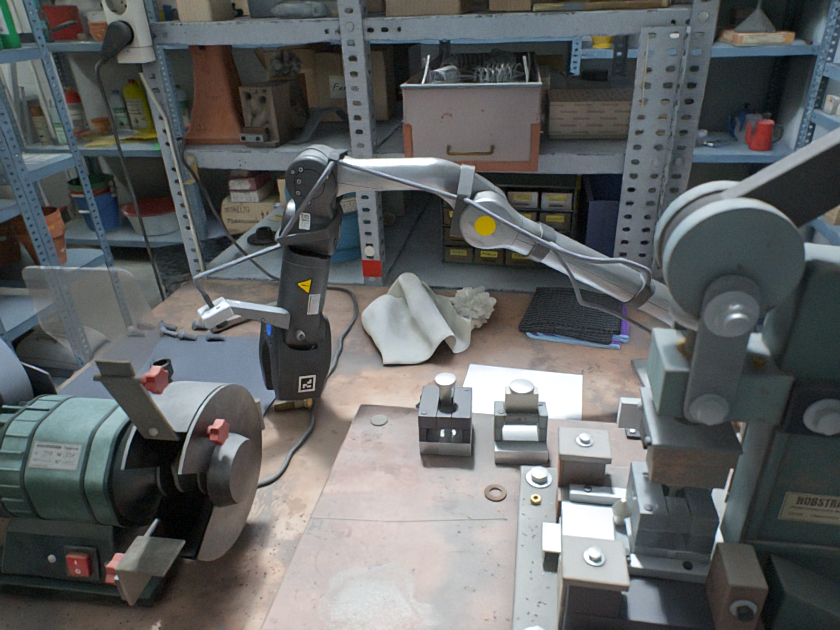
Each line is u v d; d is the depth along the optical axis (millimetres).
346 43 1041
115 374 476
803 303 381
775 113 3067
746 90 3062
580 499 559
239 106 1236
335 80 1363
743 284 365
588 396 893
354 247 1369
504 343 1033
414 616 523
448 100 936
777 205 367
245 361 999
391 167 751
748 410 416
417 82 1068
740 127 2995
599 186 1413
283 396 826
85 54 3549
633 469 518
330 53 1337
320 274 809
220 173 3768
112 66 3556
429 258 1371
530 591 518
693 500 485
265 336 845
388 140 1210
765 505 456
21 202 1967
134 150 3224
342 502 642
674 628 452
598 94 1208
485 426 746
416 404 825
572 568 448
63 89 3617
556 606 505
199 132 1228
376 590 546
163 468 590
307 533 607
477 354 1005
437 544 590
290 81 1232
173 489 609
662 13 944
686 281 381
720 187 389
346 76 1067
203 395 573
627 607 465
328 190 749
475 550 582
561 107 1142
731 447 429
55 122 3302
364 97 1079
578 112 1143
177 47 2925
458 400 702
